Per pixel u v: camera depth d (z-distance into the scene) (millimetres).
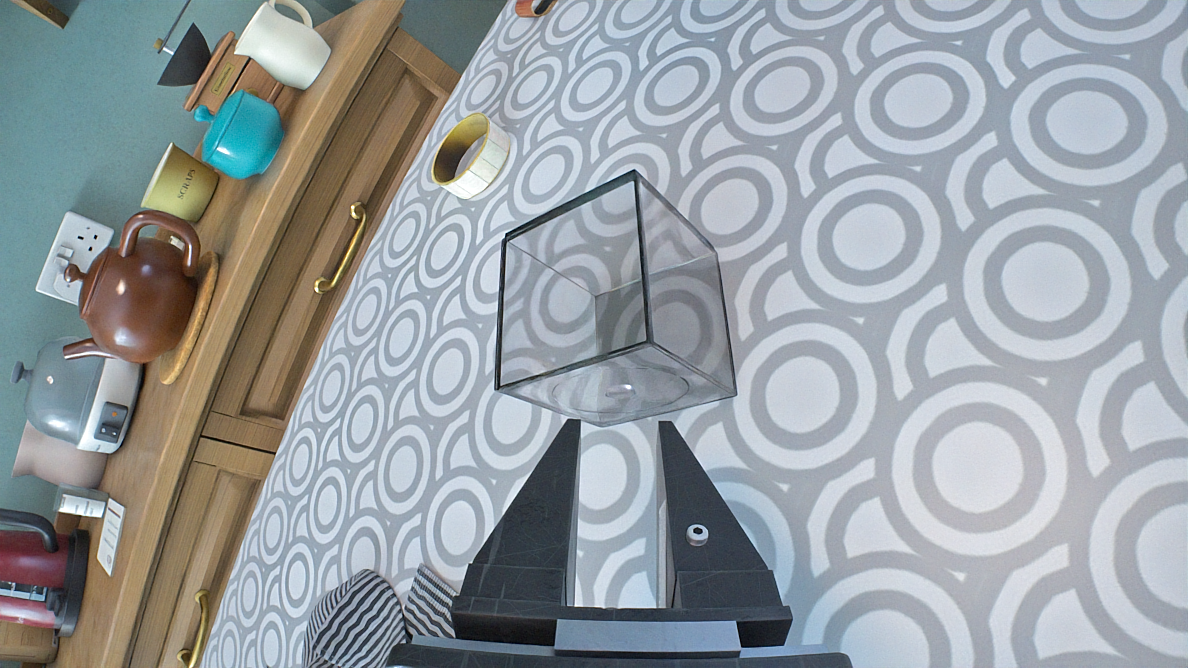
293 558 442
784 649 115
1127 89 179
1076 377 168
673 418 268
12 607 606
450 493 345
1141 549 139
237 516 634
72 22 681
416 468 374
